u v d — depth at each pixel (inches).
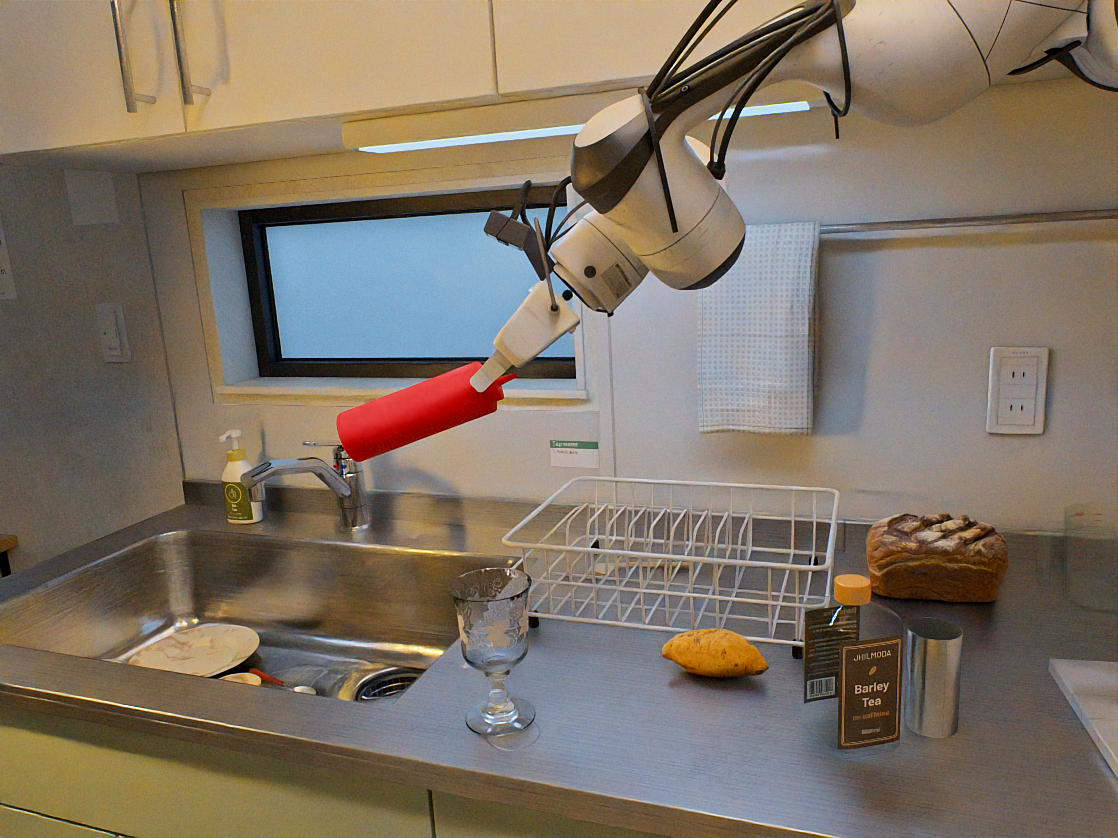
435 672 38.47
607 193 27.56
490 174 52.88
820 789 29.06
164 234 62.45
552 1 35.63
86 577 54.58
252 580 59.46
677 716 33.91
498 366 31.76
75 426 70.28
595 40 35.38
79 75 45.00
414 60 38.33
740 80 26.02
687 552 48.91
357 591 56.44
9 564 76.96
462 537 55.99
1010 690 34.45
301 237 64.55
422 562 54.23
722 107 26.58
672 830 28.76
